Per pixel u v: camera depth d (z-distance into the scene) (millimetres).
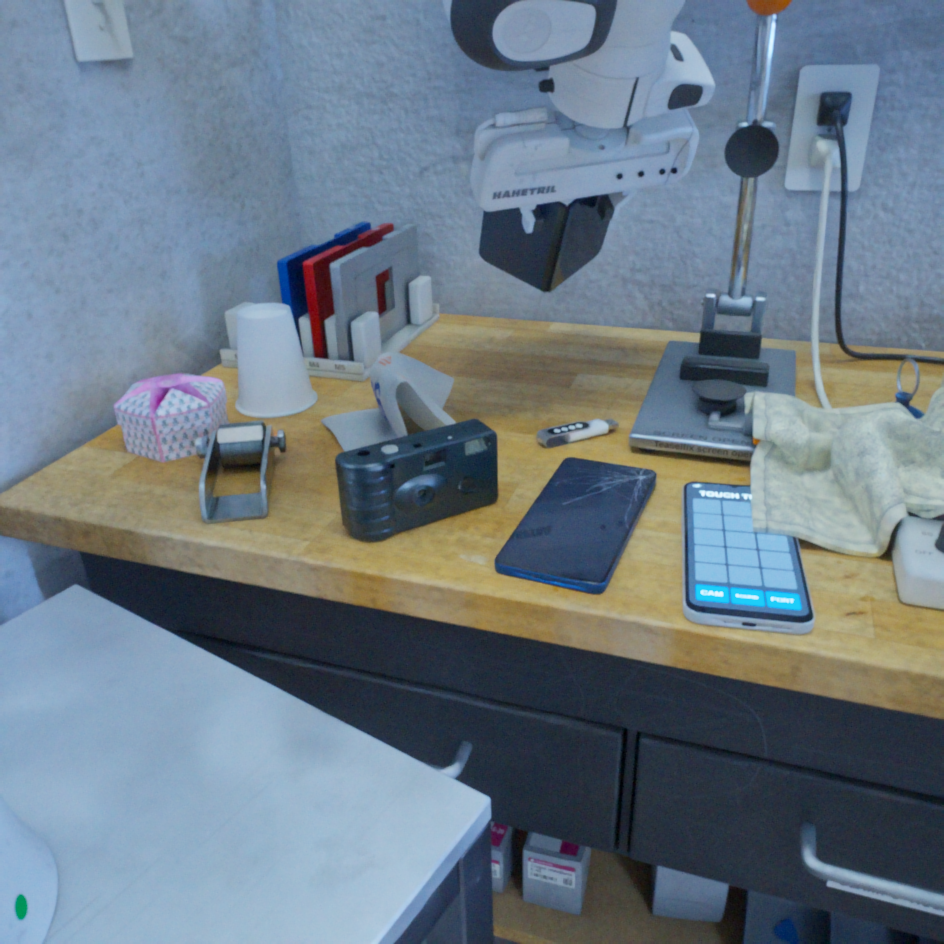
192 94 859
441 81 949
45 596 759
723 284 948
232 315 899
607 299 999
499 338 977
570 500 618
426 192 1013
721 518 589
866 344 927
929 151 827
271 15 970
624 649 521
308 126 1024
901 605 513
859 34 803
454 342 969
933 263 870
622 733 592
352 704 664
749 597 509
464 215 1010
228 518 622
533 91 922
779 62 835
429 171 1000
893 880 528
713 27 840
